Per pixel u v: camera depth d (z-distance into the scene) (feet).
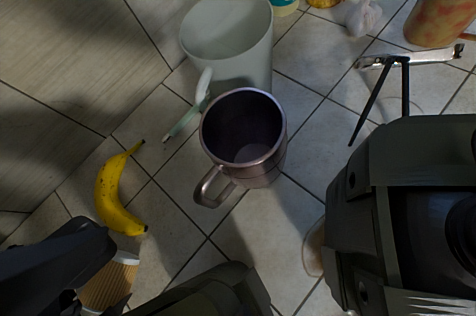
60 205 1.271
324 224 0.885
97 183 1.139
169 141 1.245
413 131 0.428
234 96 0.753
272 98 0.689
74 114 1.168
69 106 1.126
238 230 1.004
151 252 1.057
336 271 0.550
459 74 1.037
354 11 1.143
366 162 0.440
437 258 0.353
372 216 0.423
